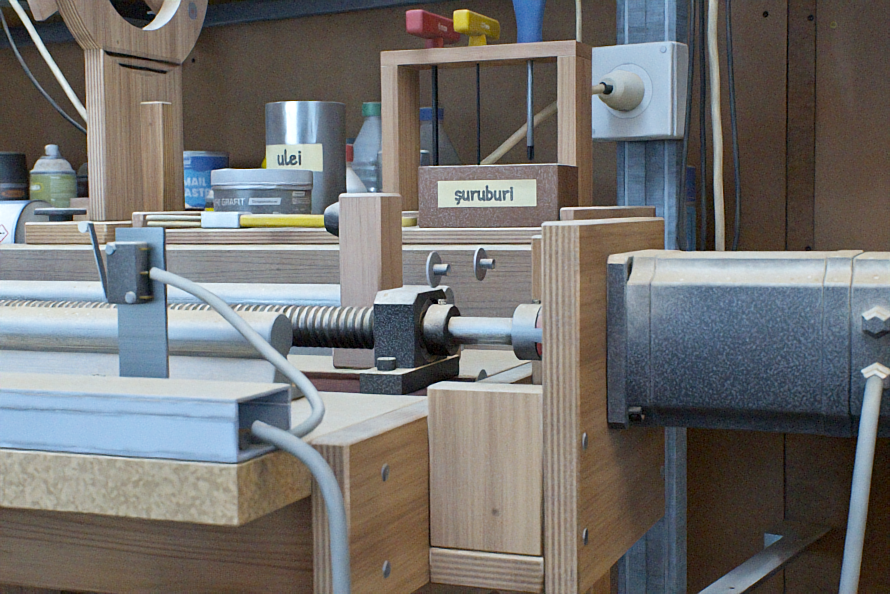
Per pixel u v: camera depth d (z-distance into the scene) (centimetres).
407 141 118.7
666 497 127.6
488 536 64.1
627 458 70.5
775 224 163.0
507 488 63.5
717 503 169.3
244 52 204.8
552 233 61.8
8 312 72.8
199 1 124.9
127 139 114.8
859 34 156.3
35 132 230.0
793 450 163.7
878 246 156.8
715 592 132.6
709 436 169.3
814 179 160.4
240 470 52.2
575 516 62.4
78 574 64.7
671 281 64.9
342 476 57.0
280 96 201.7
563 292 61.8
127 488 53.9
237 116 206.4
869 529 159.5
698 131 167.4
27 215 125.0
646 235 73.7
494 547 64.0
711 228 167.3
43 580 65.5
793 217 161.8
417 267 93.3
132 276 61.1
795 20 160.2
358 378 78.0
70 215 112.0
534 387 63.6
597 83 119.9
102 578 64.2
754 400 63.6
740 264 64.6
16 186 218.6
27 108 230.7
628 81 119.5
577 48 110.8
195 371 68.5
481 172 97.1
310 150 119.9
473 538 64.3
